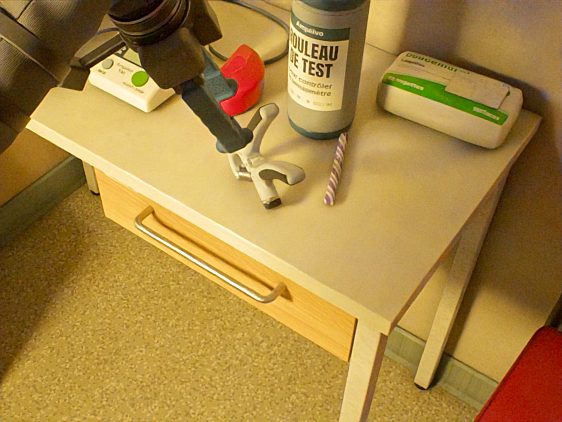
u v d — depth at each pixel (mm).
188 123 1005
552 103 1021
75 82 643
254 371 1601
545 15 947
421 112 987
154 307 1707
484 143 971
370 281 831
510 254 1248
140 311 1698
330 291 826
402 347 1599
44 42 522
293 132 999
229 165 951
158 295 1731
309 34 869
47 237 1840
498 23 994
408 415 1542
